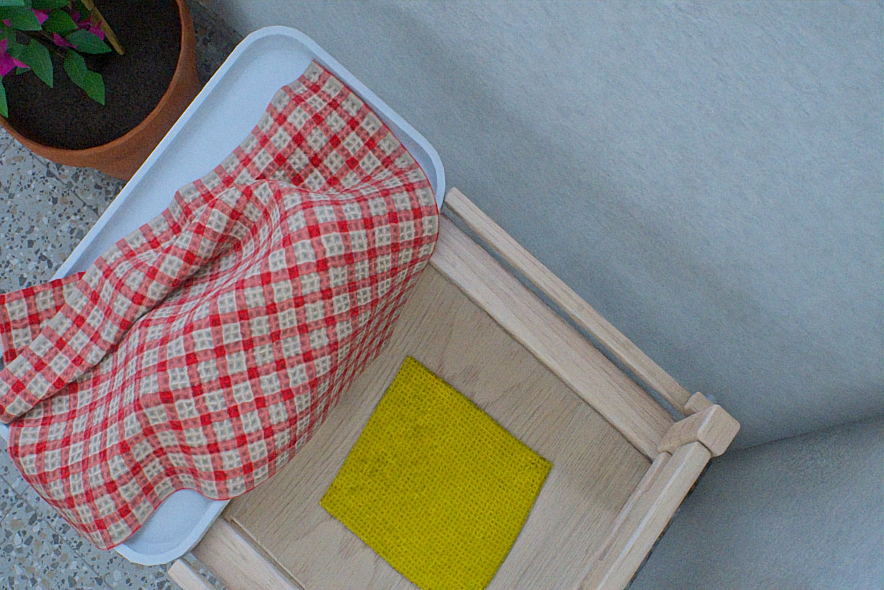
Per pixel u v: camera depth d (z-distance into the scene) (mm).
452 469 1085
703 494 1464
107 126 1492
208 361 851
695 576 1189
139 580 1617
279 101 936
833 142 628
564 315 1579
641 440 905
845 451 957
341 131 944
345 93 953
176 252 893
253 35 955
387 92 1305
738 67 640
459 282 935
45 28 1232
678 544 1400
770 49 598
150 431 844
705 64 666
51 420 900
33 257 1717
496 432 1092
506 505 1077
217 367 856
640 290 1176
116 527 866
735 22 603
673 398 889
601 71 790
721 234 871
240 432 868
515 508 1076
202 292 901
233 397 864
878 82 548
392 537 1073
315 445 1095
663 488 736
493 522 1074
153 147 1579
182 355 843
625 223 1030
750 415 1252
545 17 788
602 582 723
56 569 1623
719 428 735
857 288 762
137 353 863
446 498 1080
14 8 1100
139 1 1526
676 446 821
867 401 928
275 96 938
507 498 1079
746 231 828
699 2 614
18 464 888
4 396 888
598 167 961
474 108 1095
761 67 620
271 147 933
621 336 900
